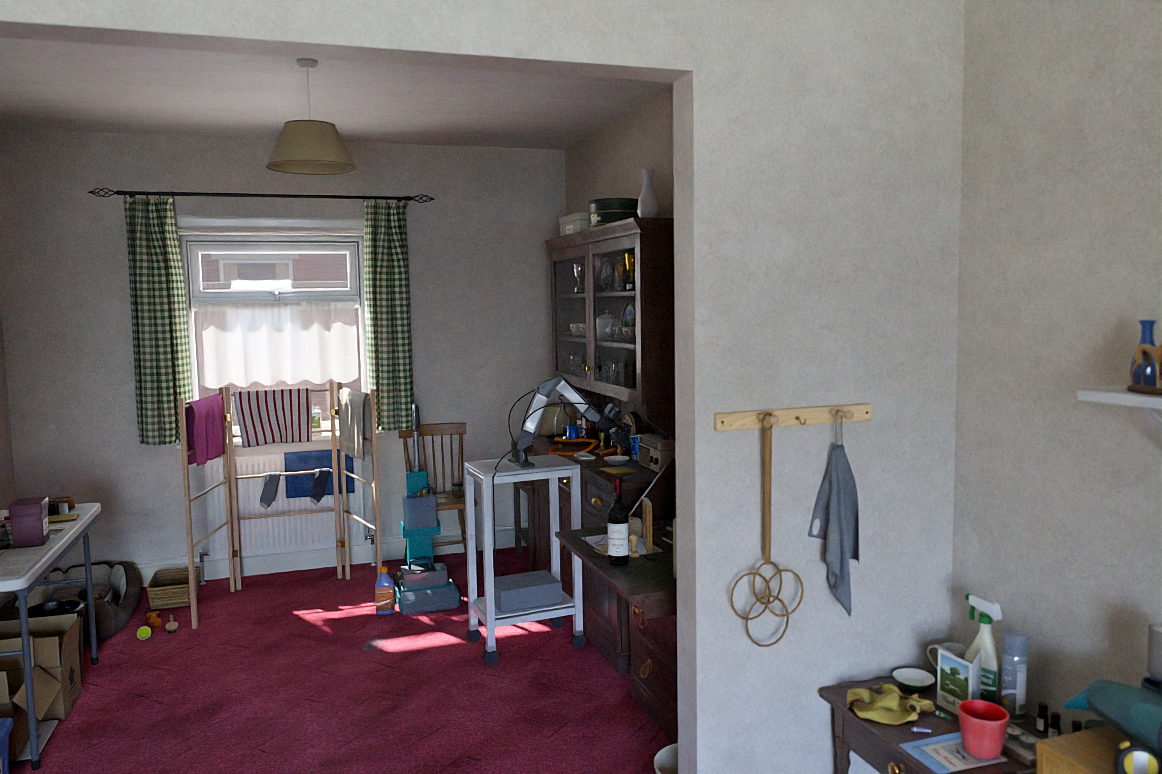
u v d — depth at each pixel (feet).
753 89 6.974
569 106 14.535
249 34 5.781
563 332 16.468
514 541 19.021
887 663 7.869
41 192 15.714
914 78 7.443
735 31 6.883
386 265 17.126
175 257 16.119
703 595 7.214
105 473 16.424
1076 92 6.516
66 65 11.560
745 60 6.931
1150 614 6.136
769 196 7.100
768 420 7.003
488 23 6.269
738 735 7.435
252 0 5.769
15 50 10.854
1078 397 5.858
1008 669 6.940
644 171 12.785
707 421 7.092
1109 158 6.279
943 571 7.983
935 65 7.499
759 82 6.986
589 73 6.836
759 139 7.028
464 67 6.596
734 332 7.102
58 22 5.432
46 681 11.061
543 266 18.779
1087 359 6.532
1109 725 5.881
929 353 7.731
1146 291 6.053
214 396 15.626
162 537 16.831
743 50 6.919
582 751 10.378
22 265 15.715
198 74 12.124
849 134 7.288
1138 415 6.154
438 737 10.775
